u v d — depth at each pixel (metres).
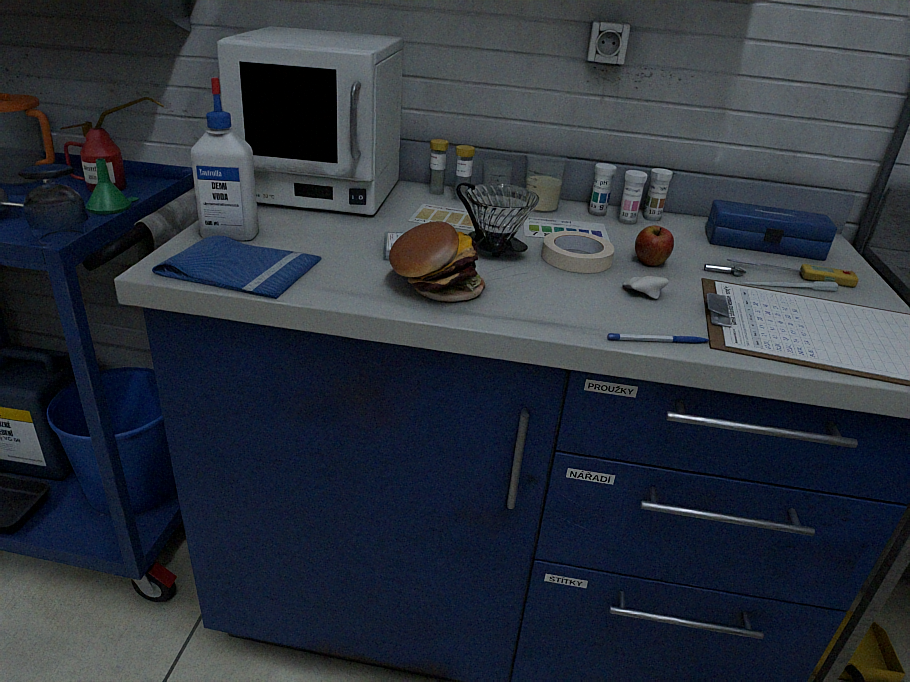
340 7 1.275
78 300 1.083
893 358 0.867
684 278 1.055
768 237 1.157
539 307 0.934
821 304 0.996
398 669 1.405
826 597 1.030
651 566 1.058
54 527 1.490
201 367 1.013
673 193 1.312
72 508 1.543
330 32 1.222
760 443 0.913
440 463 1.026
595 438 0.955
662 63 1.229
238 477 1.116
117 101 1.444
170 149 1.479
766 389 0.838
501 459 1.002
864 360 0.857
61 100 1.464
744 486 0.953
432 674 1.294
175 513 1.515
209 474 1.125
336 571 1.191
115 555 1.437
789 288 1.050
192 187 1.388
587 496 1.010
